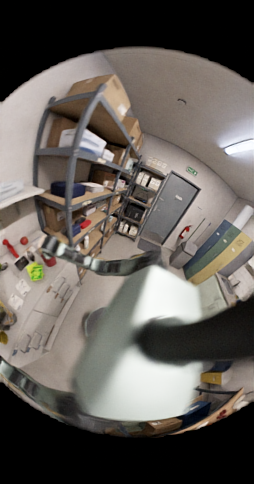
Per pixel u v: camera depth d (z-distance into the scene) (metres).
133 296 0.142
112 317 0.114
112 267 0.421
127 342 0.077
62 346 0.458
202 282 1.550
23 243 0.385
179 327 0.053
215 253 1.577
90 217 1.065
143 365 0.055
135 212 2.076
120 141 0.665
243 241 1.014
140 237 2.852
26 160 0.198
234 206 1.700
